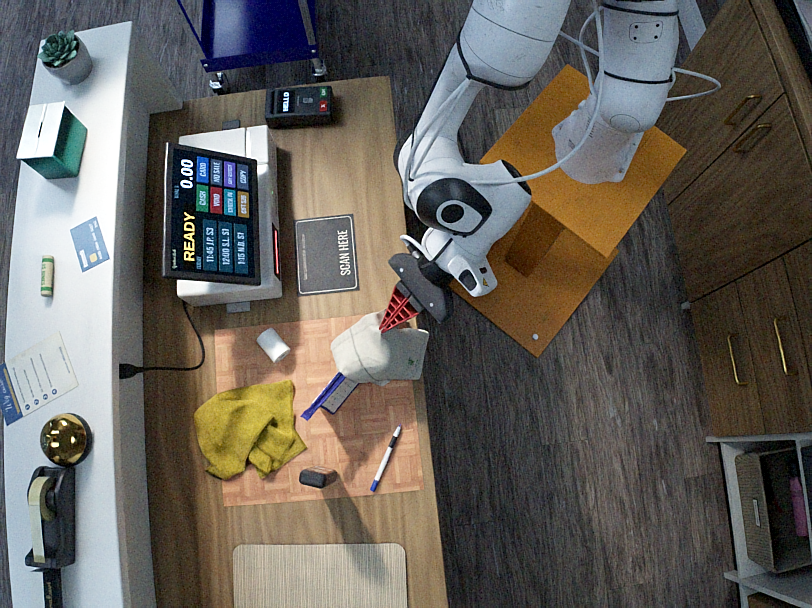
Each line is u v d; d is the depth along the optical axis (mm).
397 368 1092
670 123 1854
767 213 1391
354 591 1066
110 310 896
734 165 1515
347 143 1295
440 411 1890
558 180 1240
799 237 1273
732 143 1514
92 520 816
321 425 1145
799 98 1210
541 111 1281
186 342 1186
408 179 824
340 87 1330
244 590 1064
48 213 937
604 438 1866
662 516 1802
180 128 1307
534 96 2170
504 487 1830
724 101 1515
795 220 1280
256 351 1181
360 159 1285
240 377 1168
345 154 1288
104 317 893
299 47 1904
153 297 1210
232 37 2002
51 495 773
